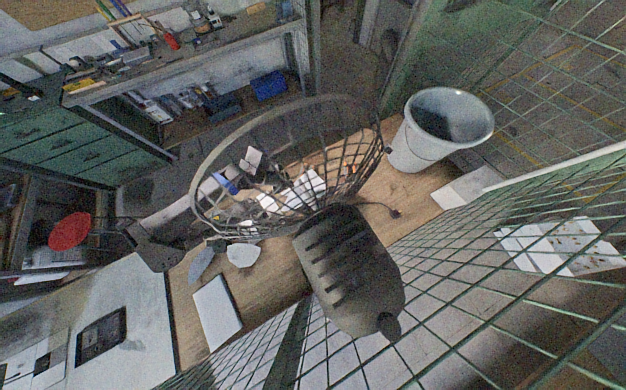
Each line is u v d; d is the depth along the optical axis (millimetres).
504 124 1698
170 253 321
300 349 362
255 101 1808
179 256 347
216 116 1665
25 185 1147
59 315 610
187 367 502
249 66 1830
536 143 1585
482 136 450
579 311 1073
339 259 205
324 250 212
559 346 1014
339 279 198
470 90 1219
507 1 685
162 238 299
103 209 1505
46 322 604
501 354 1018
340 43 2489
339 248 207
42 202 1412
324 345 1093
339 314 195
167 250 311
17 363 558
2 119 995
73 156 1277
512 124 1691
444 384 983
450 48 1148
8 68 1067
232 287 581
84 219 1094
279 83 1737
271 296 562
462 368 1005
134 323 583
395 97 885
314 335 1117
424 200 659
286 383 257
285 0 1087
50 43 1098
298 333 394
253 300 561
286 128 145
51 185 1526
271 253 618
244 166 429
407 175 707
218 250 591
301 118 1927
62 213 1502
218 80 1799
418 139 511
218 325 531
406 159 620
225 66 1722
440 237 1309
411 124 488
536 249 1063
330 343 1095
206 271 608
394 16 1853
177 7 1189
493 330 1065
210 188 353
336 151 782
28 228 1057
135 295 619
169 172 1746
